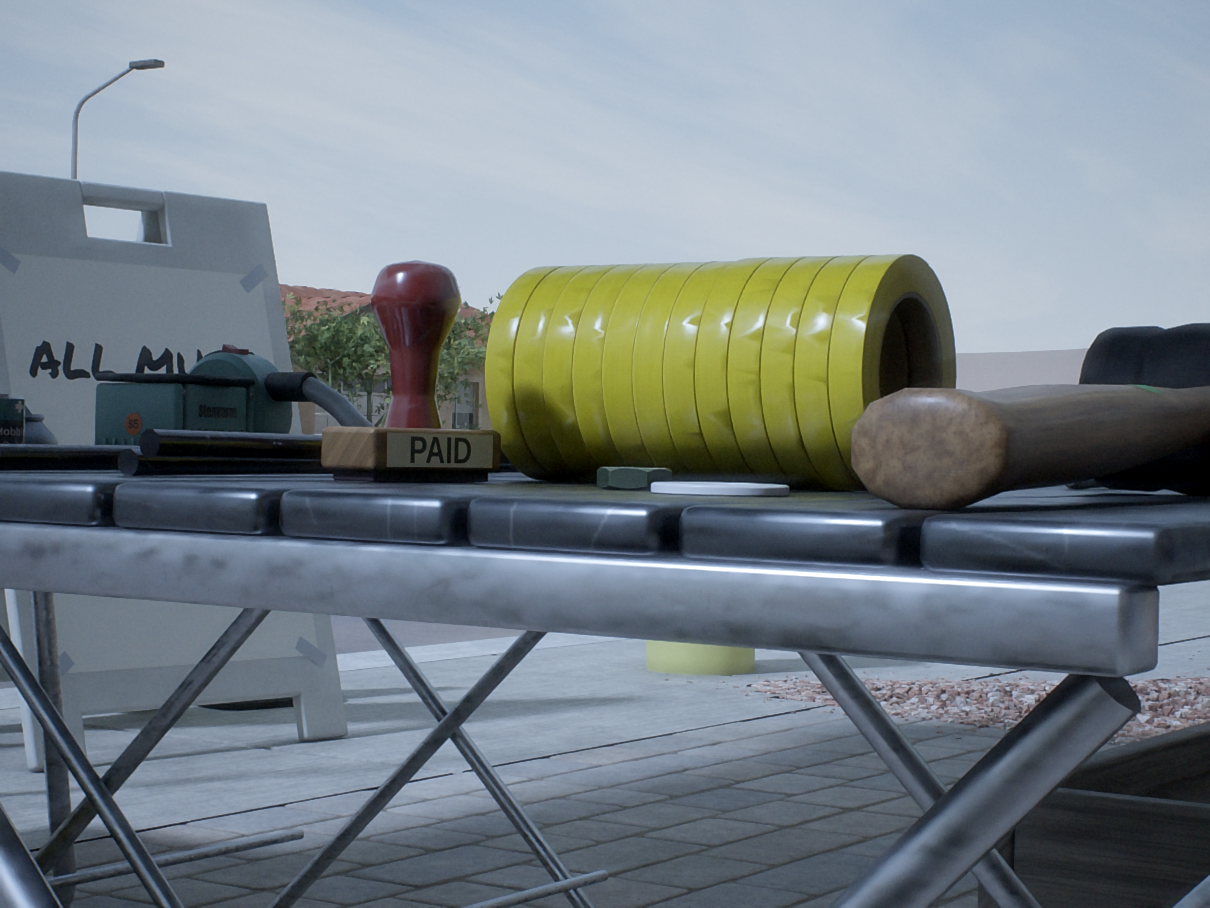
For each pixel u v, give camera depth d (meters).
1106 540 0.431
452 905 2.278
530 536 0.506
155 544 0.571
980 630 0.445
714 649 4.602
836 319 0.654
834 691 1.094
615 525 0.494
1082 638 0.434
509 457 0.725
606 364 0.690
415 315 0.665
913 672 4.760
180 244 3.501
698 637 0.482
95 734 3.495
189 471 0.679
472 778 3.130
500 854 2.560
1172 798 1.317
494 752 3.394
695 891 2.387
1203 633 5.988
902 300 0.684
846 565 0.463
